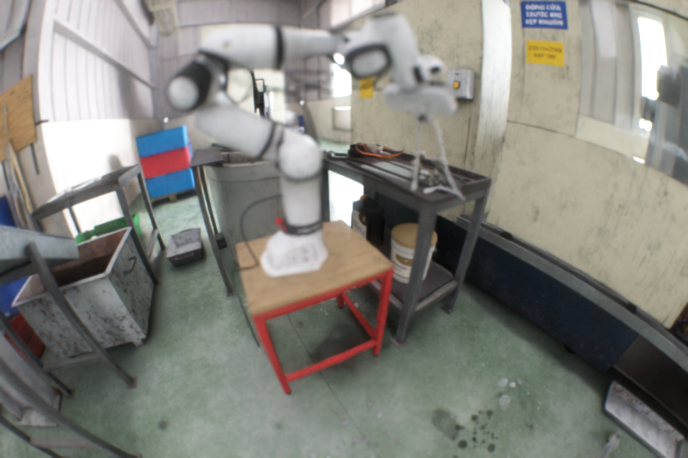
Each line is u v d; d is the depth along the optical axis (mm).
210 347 992
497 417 648
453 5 769
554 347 870
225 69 391
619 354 538
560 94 541
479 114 935
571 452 375
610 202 488
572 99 508
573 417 509
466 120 1002
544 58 530
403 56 414
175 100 378
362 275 690
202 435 602
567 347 827
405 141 1405
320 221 710
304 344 1056
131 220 1123
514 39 592
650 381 331
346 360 979
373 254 786
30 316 447
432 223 732
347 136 6968
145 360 844
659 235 317
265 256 768
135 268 1051
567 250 678
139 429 530
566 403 584
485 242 1248
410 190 738
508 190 868
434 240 1018
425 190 743
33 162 786
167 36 4913
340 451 615
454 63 930
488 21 718
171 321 1102
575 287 646
